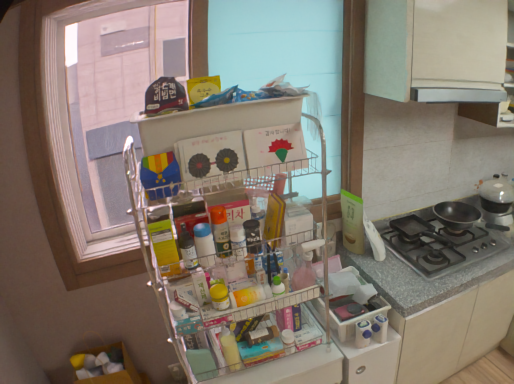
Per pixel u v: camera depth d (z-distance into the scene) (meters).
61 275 1.158
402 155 1.889
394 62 1.367
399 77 1.365
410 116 1.817
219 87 1.038
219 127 0.959
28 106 0.855
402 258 1.738
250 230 1.043
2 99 0.773
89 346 1.347
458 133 2.038
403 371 1.668
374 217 1.955
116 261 1.300
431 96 1.403
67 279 1.181
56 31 0.921
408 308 1.438
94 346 1.363
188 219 1.009
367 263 1.715
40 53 0.810
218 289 1.082
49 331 1.194
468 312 1.756
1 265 0.963
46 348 1.199
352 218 1.731
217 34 1.217
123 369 1.237
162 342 1.574
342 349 1.419
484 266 1.699
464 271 1.663
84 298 1.271
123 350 1.309
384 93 1.473
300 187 1.688
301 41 1.407
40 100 0.883
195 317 1.057
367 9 1.425
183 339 1.136
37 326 1.146
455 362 1.928
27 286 1.075
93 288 1.286
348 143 1.710
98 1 0.888
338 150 1.715
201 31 1.169
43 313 1.155
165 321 0.971
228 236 1.036
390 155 1.849
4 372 0.793
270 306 1.173
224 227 1.013
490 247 1.845
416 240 1.894
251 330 1.284
